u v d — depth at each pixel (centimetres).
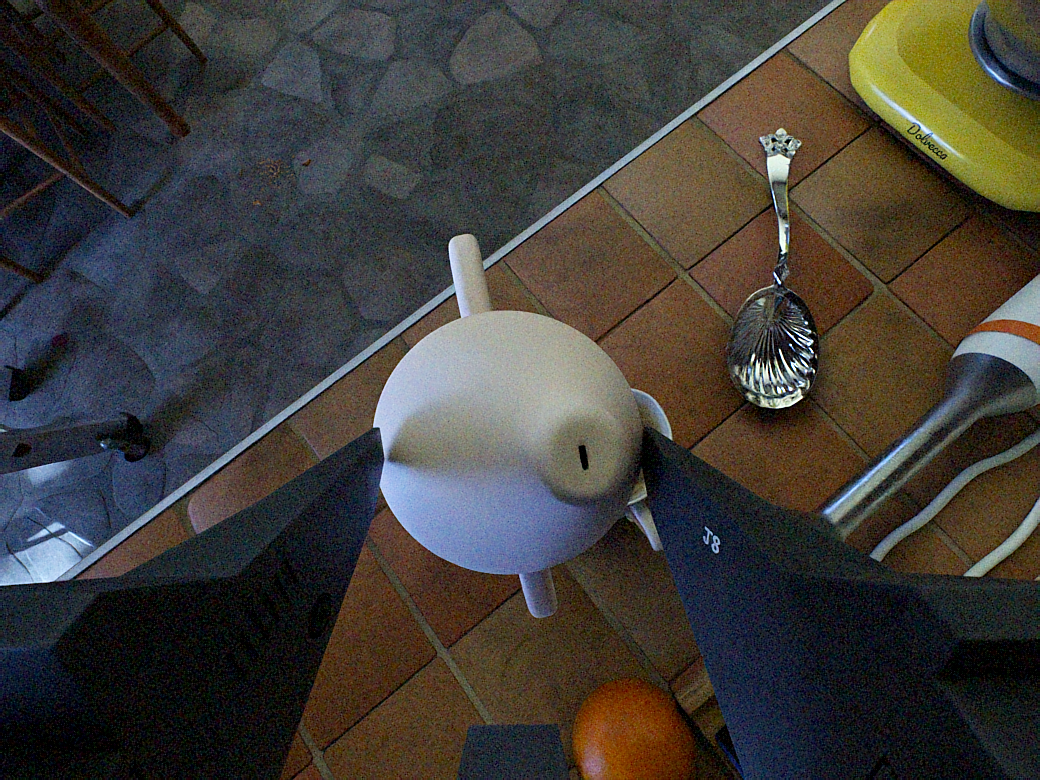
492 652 33.0
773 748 7.8
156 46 171.1
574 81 154.5
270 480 36.9
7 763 5.2
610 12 160.1
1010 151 34.7
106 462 136.1
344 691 33.1
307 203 151.3
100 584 5.8
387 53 162.7
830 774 6.5
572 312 38.3
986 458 33.6
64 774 5.1
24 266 153.6
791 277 37.6
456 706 32.4
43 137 165.3
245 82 164.2
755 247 38.4
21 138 123.4
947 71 36.5
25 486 136.4
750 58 151.8
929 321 36.0
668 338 37.2
